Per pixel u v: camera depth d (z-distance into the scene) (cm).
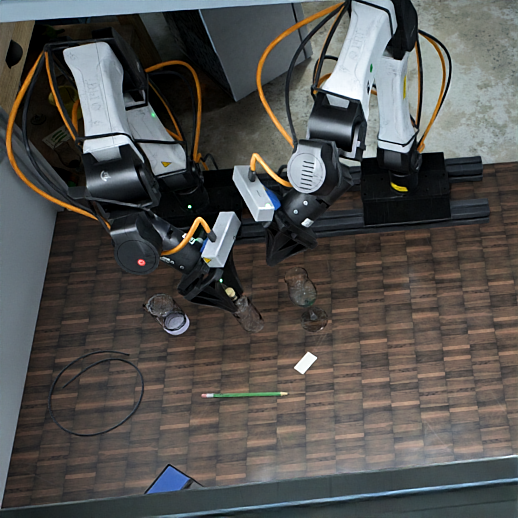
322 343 125.4
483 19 299.4
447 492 33.8
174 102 276.5
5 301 118.2
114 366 123.1
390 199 133.7
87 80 86.2
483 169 143.8
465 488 33.5
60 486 113.3
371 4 90.8
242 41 256.9
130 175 83.5
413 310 128.5
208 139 267.9
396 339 125.8
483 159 264.1
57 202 88.3
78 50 87.2
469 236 136.1
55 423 118.2
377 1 91.5
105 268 132.3
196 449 116.2
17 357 120.0
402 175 128.2
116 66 90.1
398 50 100.9
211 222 131.6
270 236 94.2
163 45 291.1
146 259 84.5
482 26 297.5
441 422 118.7
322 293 130.1
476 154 265.2
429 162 138.5
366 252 134.3
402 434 117.6
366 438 117.3
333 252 134.3
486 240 135.7
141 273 85.5
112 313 127.9
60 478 113.9
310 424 118.4
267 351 124.6
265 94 278.7
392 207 133.4
